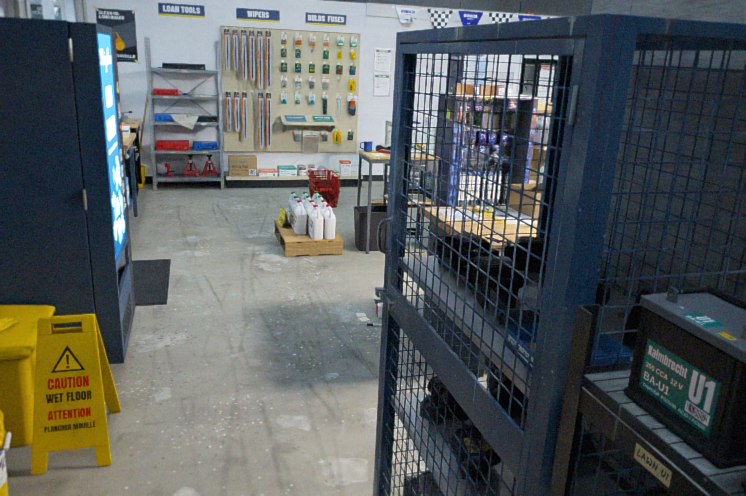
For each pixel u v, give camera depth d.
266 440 2.901
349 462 2.771
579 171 0.974
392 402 2.125
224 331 4.015
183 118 7.827
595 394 0.968
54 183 3.007
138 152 7.738
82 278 3.173
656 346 0.898
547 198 2.080
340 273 5.197
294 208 5.873
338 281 5.008
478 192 5.983
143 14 7.722
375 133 8.989
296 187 8.512
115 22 7.661
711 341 0.798
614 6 1.810
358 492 2.582
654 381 0.905
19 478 2.571
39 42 2.817
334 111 8.706
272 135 8.567
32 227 3.037
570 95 0.989
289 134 8.627
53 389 2.621
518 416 2.045
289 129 8.607
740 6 1.398
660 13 1.635
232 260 5.396
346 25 8.434
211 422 3.022
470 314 1.561
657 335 0.896
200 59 8.054
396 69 1.816
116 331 3.302
